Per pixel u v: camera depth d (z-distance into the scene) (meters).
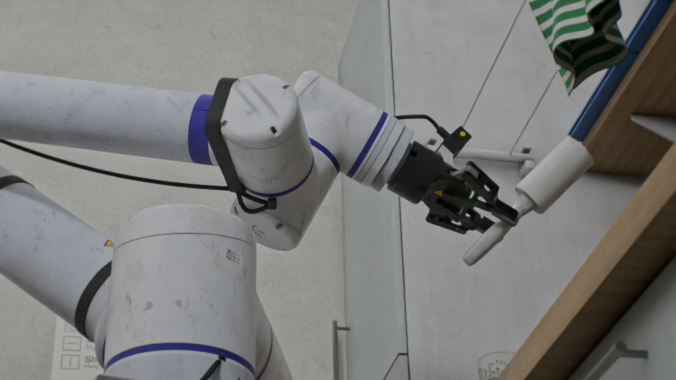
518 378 1.400
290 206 1.601
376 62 2.520
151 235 1.349
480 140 2.399
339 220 2.753
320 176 1.637
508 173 2.372
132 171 2.716
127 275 1.341
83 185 2.675
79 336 2.499
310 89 1.664
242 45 2.945
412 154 1.705
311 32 3.004
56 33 2.861
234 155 1.518
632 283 1.196
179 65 2.881
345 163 1.678
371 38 2.590
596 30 1.769
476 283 2.237
